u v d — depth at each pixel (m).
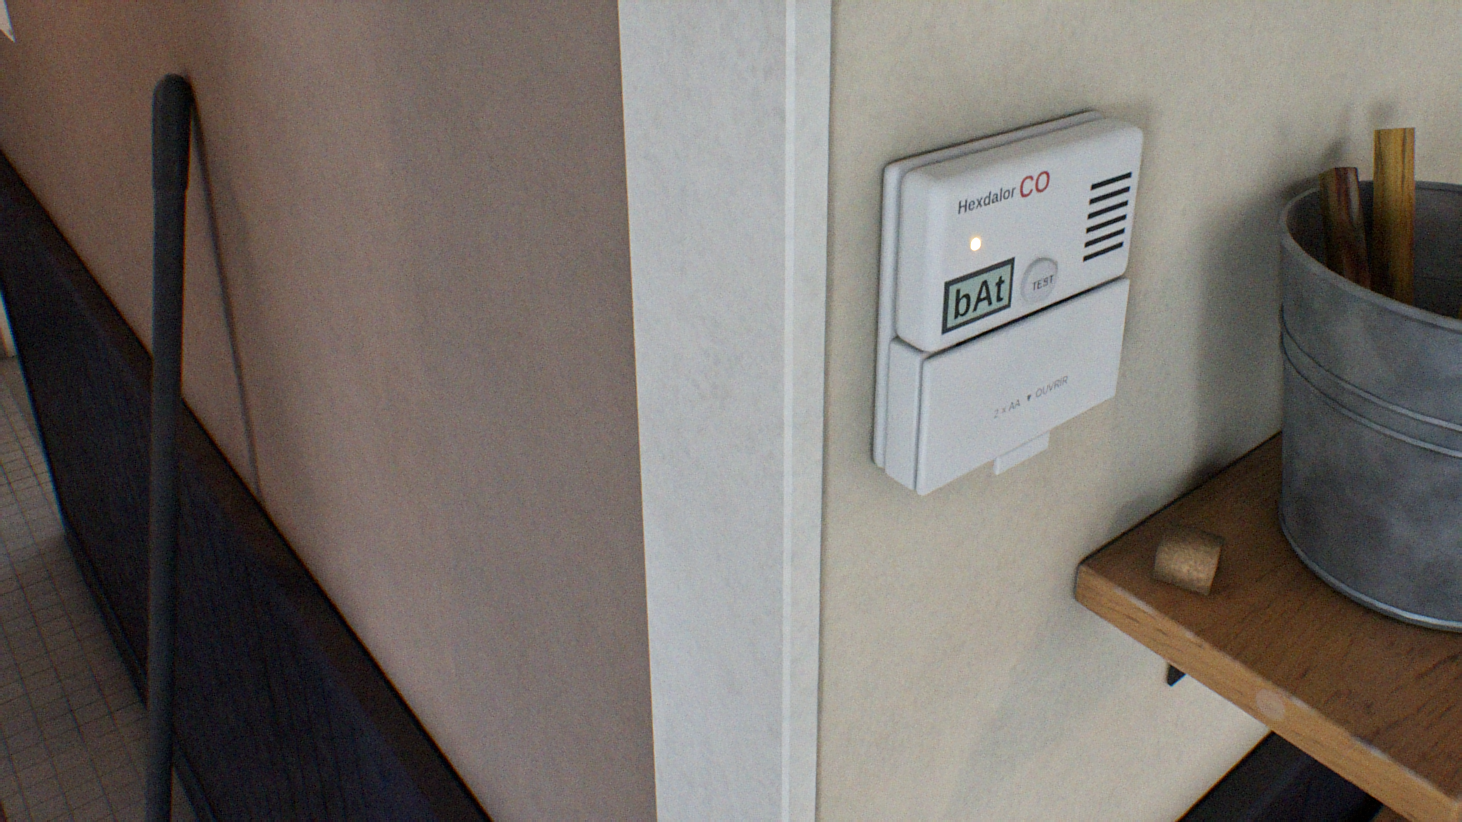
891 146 0.422
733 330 0.434
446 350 0.708
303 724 1.184
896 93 0.416
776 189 0.394
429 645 0.878
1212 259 0.611
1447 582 0.556
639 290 0.479
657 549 0.522
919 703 0.546
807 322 0.414
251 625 1.265
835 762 0.514
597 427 0.581
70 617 2.406
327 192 0.803
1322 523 0.589
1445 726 0.516
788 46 0.373
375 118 0.704
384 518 0.886
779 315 0.410
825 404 0.439
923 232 0.412
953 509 0.518
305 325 0.920
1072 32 0.474
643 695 0.615
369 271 0.778
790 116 0.381
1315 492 0.587
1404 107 0.721
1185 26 0.528
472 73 0.590
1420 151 0.759
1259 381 0.696
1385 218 0.641
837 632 0.487
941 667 0.550
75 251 1.717
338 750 1.091
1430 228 0.660
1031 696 0.619
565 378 0.595
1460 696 0.533
